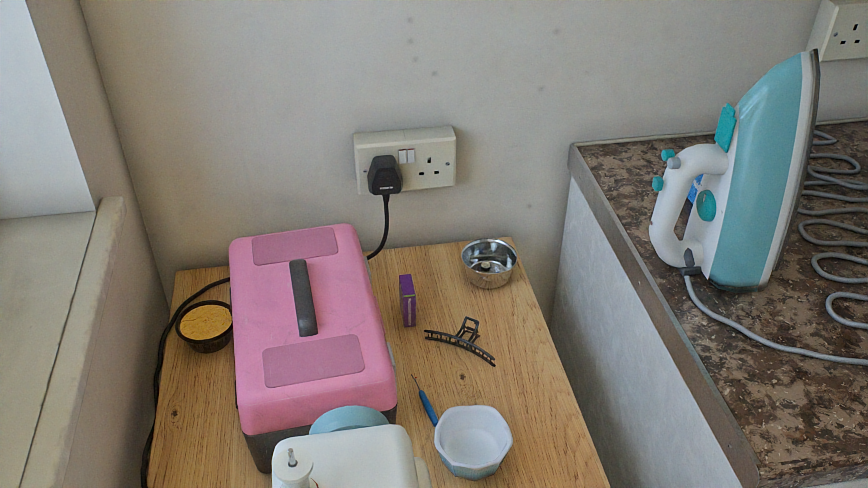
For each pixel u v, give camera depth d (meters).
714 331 0.884
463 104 1.119
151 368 1.107
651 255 0.988
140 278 1.098
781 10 1.110
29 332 0.761
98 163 0.950
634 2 1.064
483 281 1.161
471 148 1.169
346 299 0.952
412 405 1.001
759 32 1.127
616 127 1.189
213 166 1.114
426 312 1.135
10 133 0.841
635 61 1.122
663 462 0.964
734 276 0.921
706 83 1.167
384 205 1.145
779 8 1.108
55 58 0.831
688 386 0.868
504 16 1.045
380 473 0.605
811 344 0.868
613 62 1.117
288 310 0.937
